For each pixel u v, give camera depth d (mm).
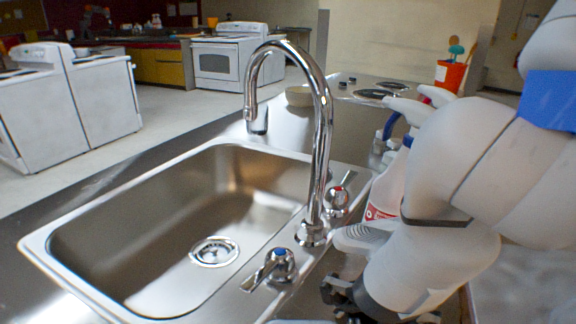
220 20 7153
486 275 509
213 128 991
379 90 1404
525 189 116
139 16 8225
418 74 2277
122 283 620
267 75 4712
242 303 409
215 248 732
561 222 109
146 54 4422
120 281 624
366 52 2370
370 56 2374
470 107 138
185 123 3282
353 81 1582
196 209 862
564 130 115
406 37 2157
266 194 918
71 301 388
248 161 895
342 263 485
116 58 2526
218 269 680
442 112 147
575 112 113
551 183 110
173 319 377
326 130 395
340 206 580
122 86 2694
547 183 111
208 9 7114
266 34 4287
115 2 7446
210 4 7006
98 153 2617
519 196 118
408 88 1512
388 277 221
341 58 2495
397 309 233
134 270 658
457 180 137
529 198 115
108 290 594
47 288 404
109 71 2516
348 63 2493
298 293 429
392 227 251
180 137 925
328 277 332
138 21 8326
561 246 118
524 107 129
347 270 471
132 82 2775
